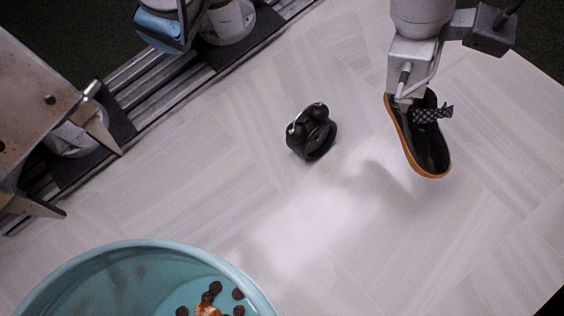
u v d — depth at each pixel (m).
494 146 0.622
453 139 0.636
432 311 0.547
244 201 0.650
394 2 0.345
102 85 0.728
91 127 0.255
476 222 0.583
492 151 0.619
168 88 0.710
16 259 0.671
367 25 0.746
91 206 0.688
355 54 0.725
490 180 0.603
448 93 0.668
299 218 0.625
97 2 2.101
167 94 0.714
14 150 0.218
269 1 0.754
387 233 0.596
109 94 0.718
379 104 0.680
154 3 0.490
